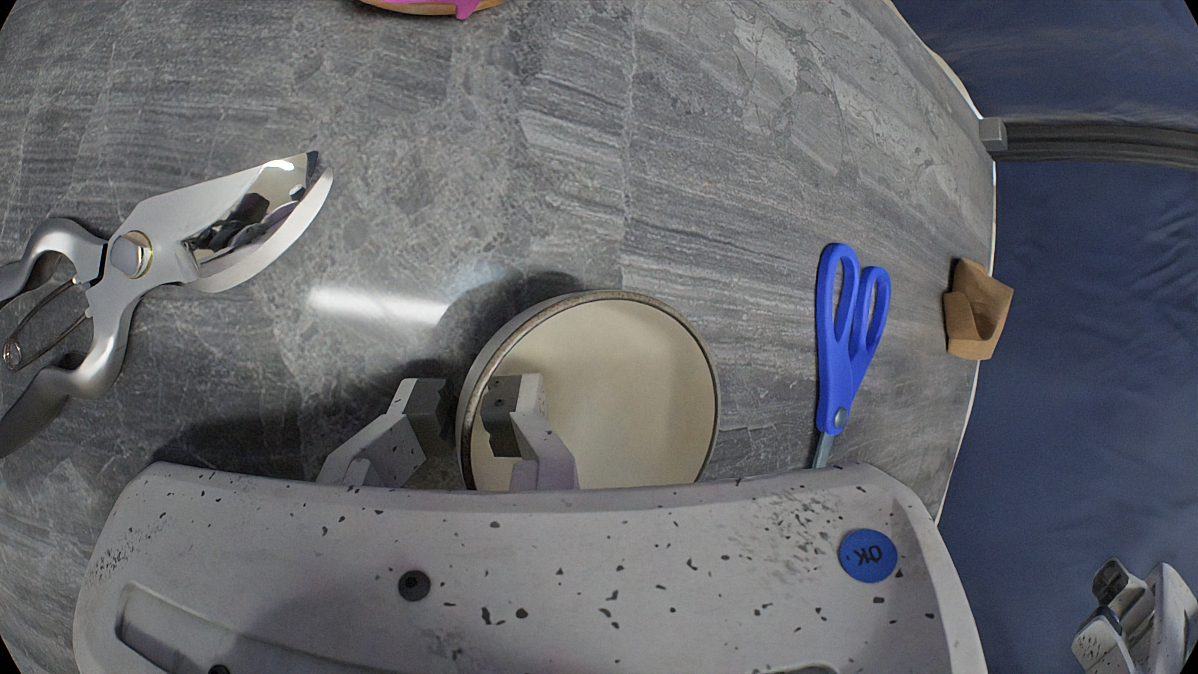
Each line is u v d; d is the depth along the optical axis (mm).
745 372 217
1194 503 131
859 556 64
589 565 70
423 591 65
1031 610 281
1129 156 213
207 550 67
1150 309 218
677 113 179
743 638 57
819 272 230
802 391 241
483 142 146
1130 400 235
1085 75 203
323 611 61
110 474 95
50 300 71
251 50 103
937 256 310
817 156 223
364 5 117
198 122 99
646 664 56
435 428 119
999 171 379
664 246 185
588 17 154
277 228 109
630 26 163
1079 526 259
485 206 150
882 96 251
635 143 172
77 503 85
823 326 230
